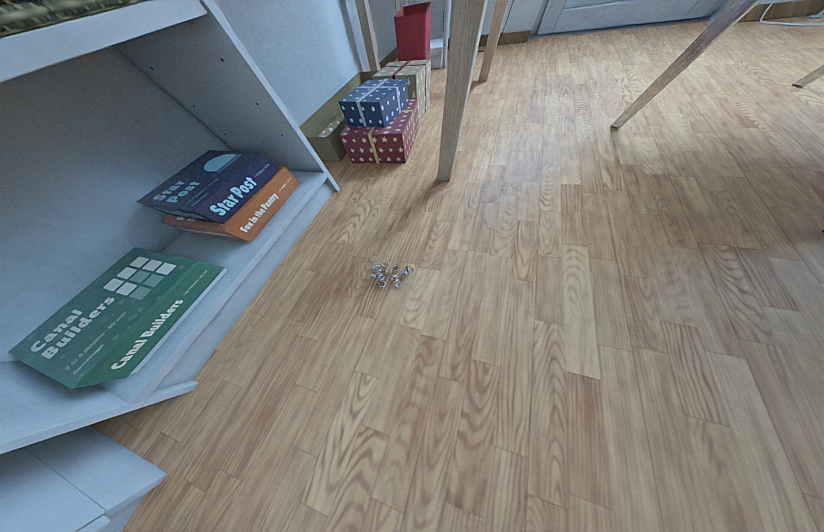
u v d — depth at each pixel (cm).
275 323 39.3
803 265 32.8
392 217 50.2
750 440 23.8
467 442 26.8
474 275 39.3
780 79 59.5
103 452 30.0
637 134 54.8
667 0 86.1
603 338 31.0
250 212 38.5
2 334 28.8
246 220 38.1
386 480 25.9
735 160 45.8
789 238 35.3
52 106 27.4
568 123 61.5
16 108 25.4
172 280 30.4
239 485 27.5
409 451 27.1
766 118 51.7
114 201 34.7
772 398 25.3
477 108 73.6
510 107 70.9
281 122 37.4
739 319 30.1
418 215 49.5
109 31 18.1
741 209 39.3
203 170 37.3
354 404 30.7
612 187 46.3
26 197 27.6
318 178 49.0
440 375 31.2
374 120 52.6
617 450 24.7
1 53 14.5
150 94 35.0
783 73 60.9
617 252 38.0
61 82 27.5
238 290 39.0
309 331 37.6
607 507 22.5
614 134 56.1
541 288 36.3
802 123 49.2
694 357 28.4
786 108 52.7
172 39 27.4
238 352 37.2
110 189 33.9
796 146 45.7
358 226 50.1
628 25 95.9
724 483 22.4
